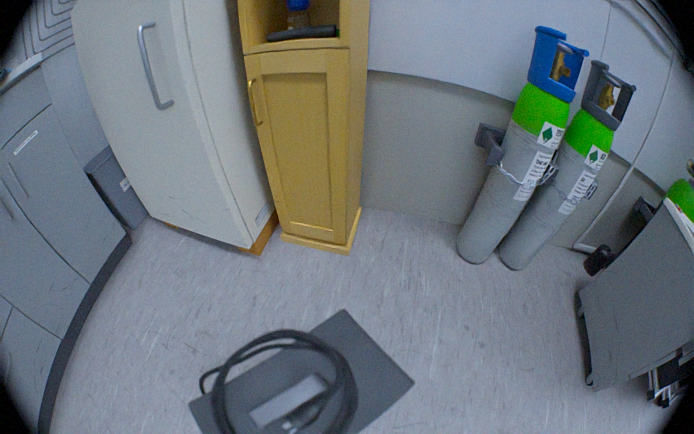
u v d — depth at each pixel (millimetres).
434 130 617
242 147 524
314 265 727
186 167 458
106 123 406
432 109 573
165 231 806
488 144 501
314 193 597
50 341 231
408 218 873
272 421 210
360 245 784
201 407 205
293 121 457
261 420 192
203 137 387
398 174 766
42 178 251
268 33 346
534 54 290
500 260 729
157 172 506
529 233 578
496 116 521
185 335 528
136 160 495
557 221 487
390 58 491
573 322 512
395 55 482
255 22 326
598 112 267
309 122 451
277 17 382
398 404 438
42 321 220
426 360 516
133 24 196
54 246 319
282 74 382
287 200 643
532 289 633
